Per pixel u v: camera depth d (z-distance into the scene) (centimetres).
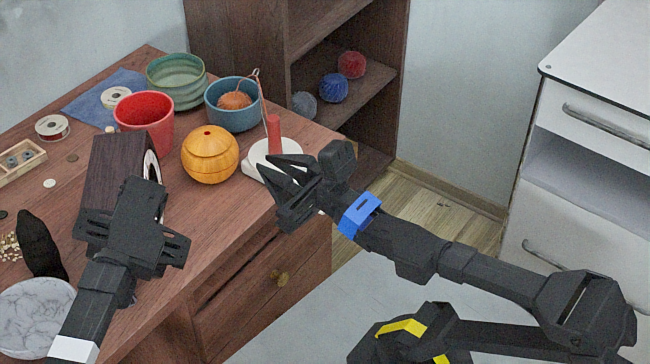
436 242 94.8
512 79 195.5
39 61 143.2
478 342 98.1
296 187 102.6
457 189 230.8
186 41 176.9
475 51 197.2
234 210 127.2
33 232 104.9
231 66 171.0
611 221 148.0
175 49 174.9
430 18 199.6
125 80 153.5
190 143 127.1
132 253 81.3
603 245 152.9
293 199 101.3
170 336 140.9
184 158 128.0
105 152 118.7
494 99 203.0
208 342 134.6
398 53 209.4
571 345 82.2
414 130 228.7
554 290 85.9
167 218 125.8
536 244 165.7
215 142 126.7
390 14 202.7
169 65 149.5
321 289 129.9
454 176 230.2
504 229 168.8
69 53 148.6
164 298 113.7
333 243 221.1
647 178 154.7
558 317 83.1
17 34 136.5
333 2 178.5
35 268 109.4
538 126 149.5
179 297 115.5
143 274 82.9
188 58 148.1
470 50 198.0
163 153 135.9
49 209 127.1
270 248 141.1
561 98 139.1
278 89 165.5
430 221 227.7
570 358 84.1
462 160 224.0
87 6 147.3
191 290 117.6
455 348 102.3
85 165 135.1
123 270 79.9
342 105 201.2
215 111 136.8
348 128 241.8
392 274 132.4
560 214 155.9
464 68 202.8
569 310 86.1
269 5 151.1
